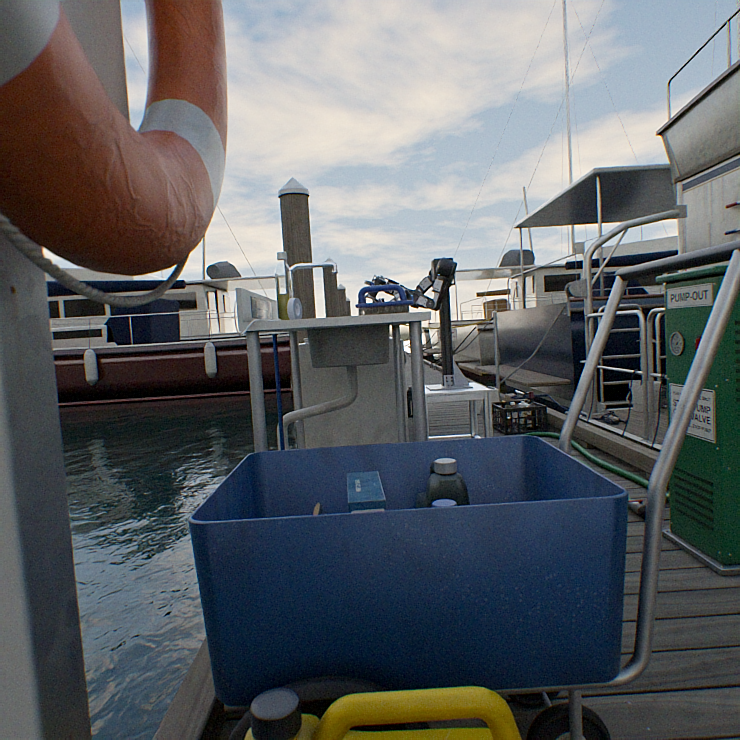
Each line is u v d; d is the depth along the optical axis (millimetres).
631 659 898
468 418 5073
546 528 832
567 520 831
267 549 830
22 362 409
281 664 852
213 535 827
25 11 246
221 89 618
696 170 4917
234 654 849
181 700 1104
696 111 4776
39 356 431
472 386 3263
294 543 830
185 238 468
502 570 838
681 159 5129
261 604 840
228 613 841
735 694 1212
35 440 419
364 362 1964
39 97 262
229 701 859
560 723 985
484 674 858
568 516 830
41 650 410
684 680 1269
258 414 1472
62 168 290
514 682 860
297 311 1700
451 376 3321
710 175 4761
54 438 445
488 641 851
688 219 5119
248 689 856
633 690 1247
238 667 851
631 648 1406
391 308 1561
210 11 608
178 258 474
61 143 283
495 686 860
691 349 1879
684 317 1909
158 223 402
